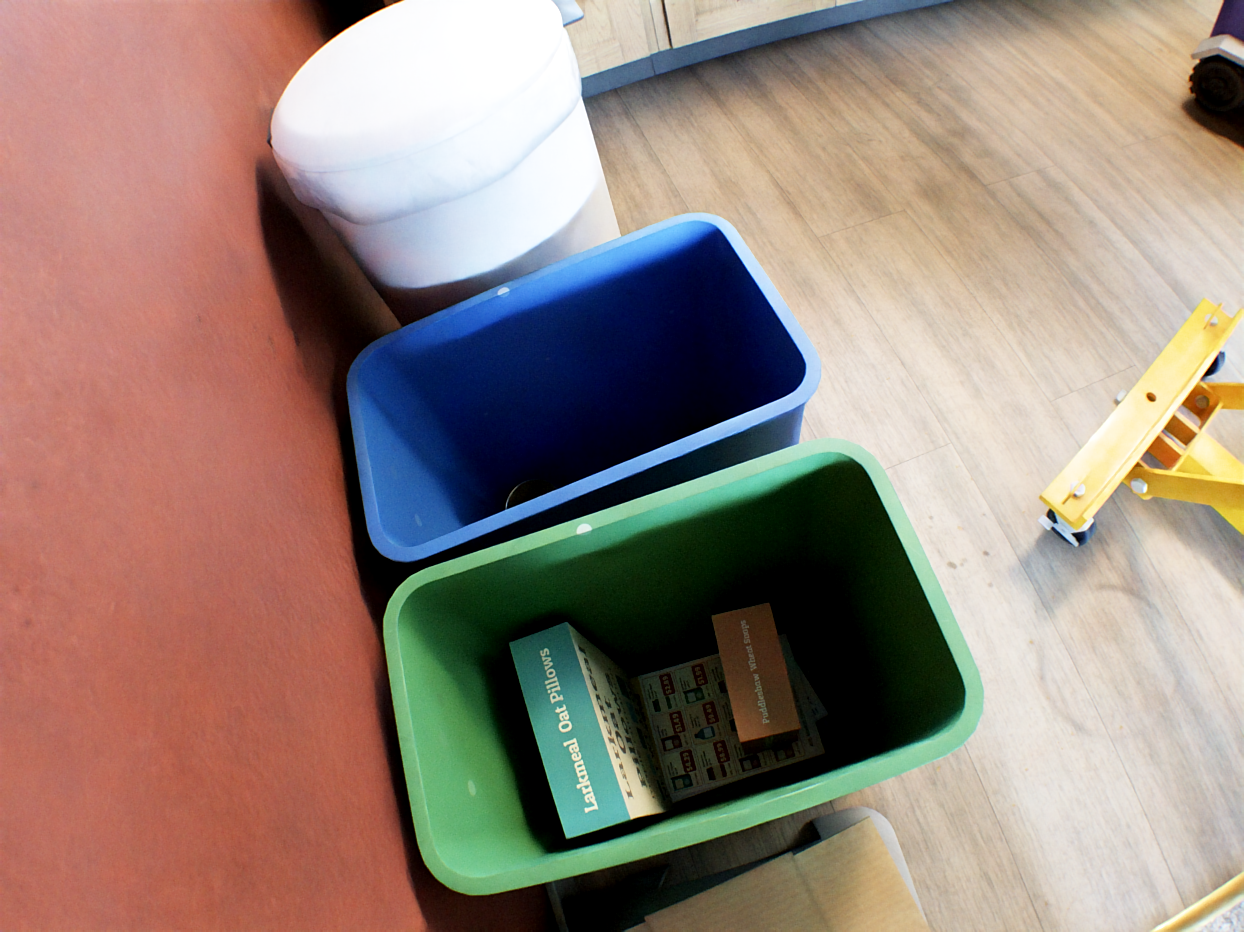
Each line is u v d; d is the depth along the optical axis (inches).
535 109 23.25
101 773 9.61
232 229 22.07
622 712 28.49
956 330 41.10
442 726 21.04
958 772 29.76
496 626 25.66
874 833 21.91
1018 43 54.41
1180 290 39.42
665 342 32.05
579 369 31.59
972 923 26.32
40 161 12.45
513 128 22.93
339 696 18.94
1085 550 33.34
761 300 24.69
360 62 23.12
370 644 22.27
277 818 13.80
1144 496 32.38
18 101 11.84
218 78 23.80
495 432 33.20
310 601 19.50
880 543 21.12
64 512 11.05
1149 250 41.33
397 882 17.30
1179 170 44.30
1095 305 40.11
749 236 47.62
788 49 58.31
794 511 24.07
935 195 46.69
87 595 10.96
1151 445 33.00
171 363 16.30
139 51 17.87
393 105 21.69
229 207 22.26
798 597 32.53
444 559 23.17
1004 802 28.62
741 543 25.13
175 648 12.94
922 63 54.55
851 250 45.49
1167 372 32.83
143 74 17.92
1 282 10.68
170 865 10.14
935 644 18.55
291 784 14.91
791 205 48.41
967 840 28.19
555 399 32.74
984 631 32.63
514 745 26.31
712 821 16.60
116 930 8.28
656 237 26.71
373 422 25.79
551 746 23.17
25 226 11.66
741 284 26.34
